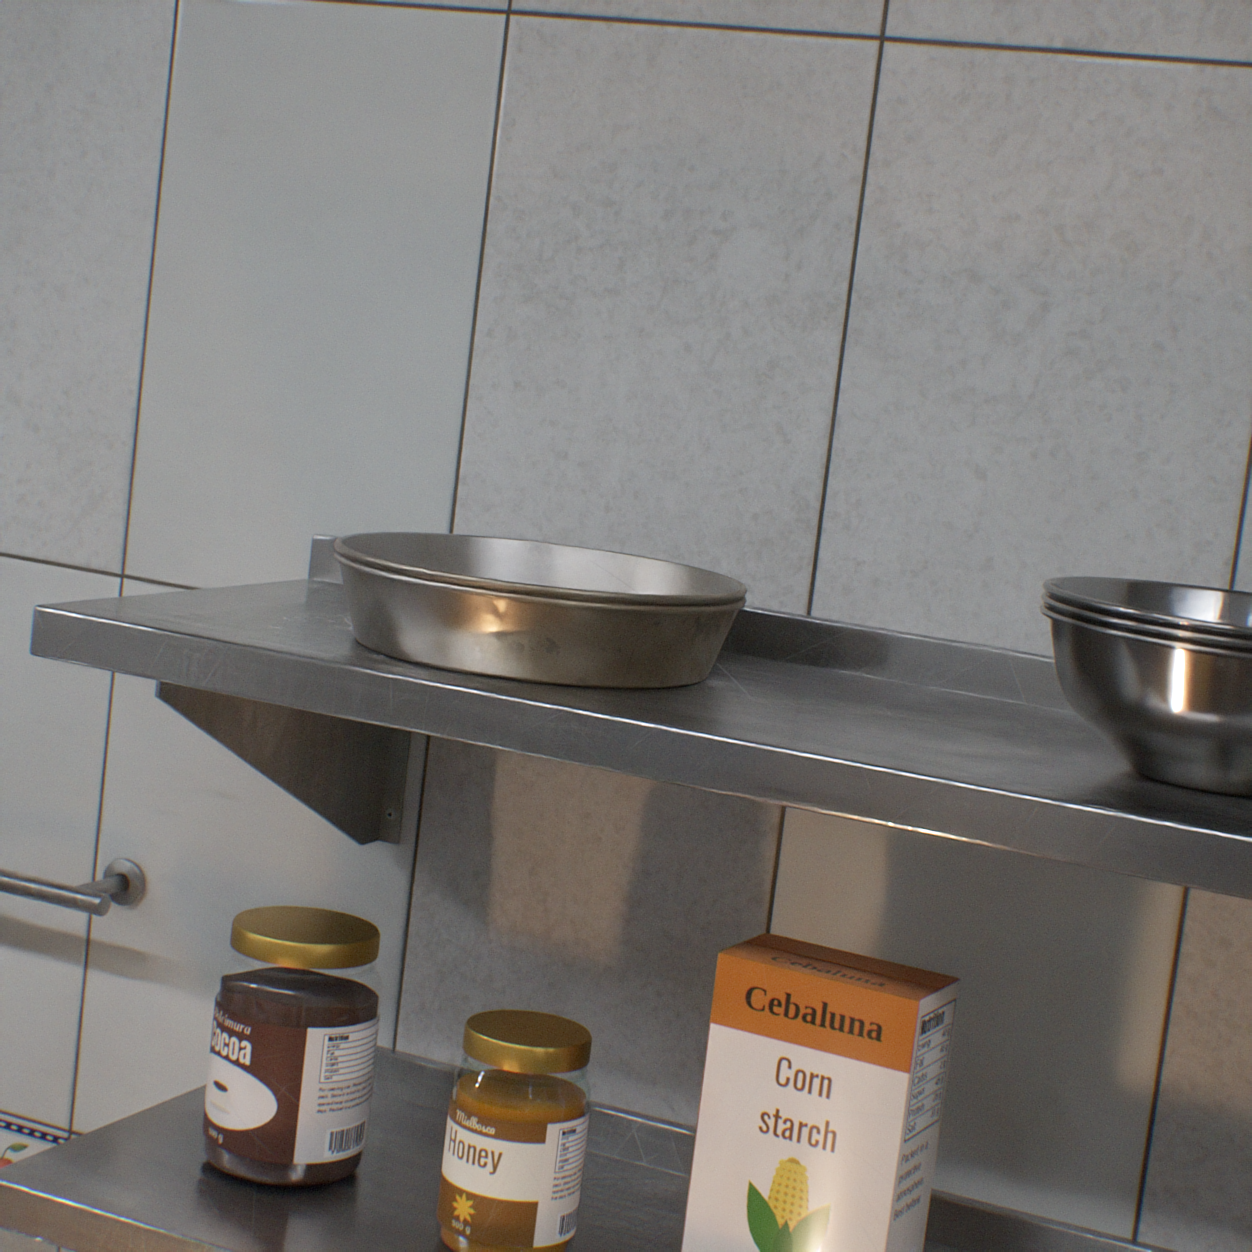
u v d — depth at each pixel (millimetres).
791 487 1604
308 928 1561
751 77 1598
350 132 1719
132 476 1811
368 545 1531
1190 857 1201
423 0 1689
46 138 1821
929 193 1556
